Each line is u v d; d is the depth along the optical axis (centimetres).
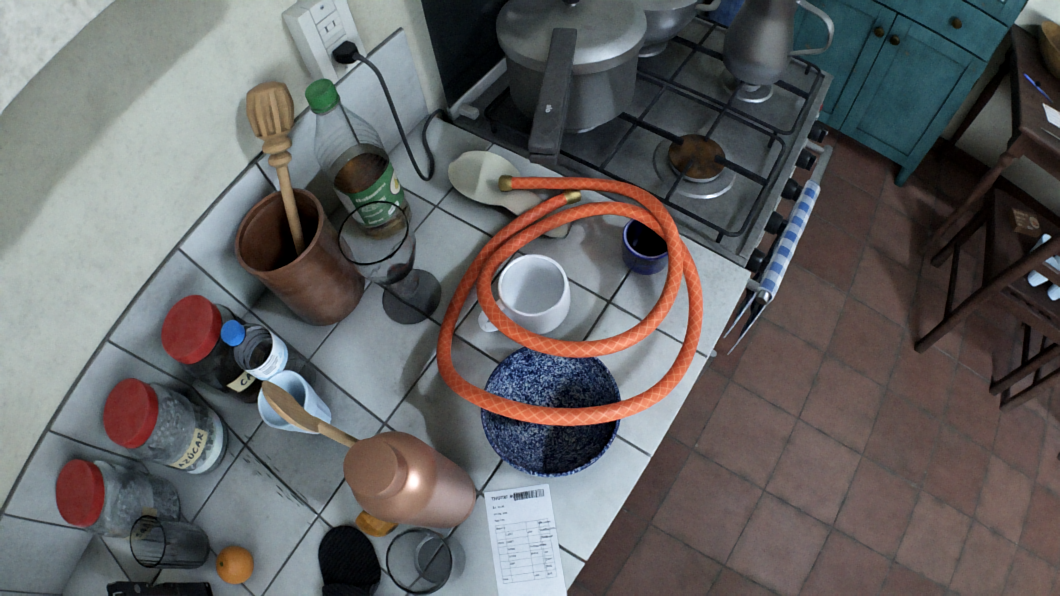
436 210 77.7
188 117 48.8
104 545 55.0
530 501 59.1
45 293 40.3
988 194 186.1
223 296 65.3
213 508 58.5
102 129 39.6
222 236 60.6
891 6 132.0
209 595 52.4
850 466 142.0
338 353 68.1
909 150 170.4
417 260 74.0
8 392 38.6
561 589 54.4
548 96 63.2
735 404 153.0
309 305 63.9
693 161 81.5
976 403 146.9
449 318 67.1
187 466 55.5
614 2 72.2
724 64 88.9
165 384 61.1
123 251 48.4
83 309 45.9
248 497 59.3
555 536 57.2
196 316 52.7
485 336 68.6
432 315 70.1
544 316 61.2
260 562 55.6
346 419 64.1
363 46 67.0
